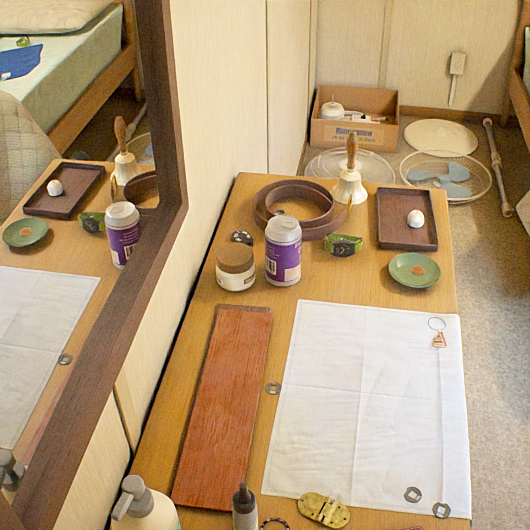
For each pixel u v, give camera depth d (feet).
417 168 9.985
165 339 3.422
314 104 10.685
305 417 3.100
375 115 11.454
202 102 3.681
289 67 7.532
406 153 10.427
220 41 3.946
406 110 11.414
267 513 2.704
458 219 9.000
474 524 5.440
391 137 10.254
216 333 3.510
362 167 9.731
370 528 2.636
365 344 3.467
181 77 3.205
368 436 3.005
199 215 3.904
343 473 2.850
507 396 6.556
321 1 10.392
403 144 10.658
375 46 10.751
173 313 3.534
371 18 10.436
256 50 5.235
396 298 3.747
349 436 3.007
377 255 4.055
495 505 5.576
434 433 3.005
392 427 3.041
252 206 4.487
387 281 3.864
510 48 10.308
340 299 3.748
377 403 3.156
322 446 2.968
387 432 3.020
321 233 4.154
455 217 9.038
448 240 4.166
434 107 11.297
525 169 10.054
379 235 4.119
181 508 2.724
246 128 5.162
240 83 4.722
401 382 3.257
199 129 3.683
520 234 8.719
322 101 11.517
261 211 4.439
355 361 3.373
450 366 3.317
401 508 2.703
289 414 3.115
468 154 10.408
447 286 3.821
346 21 10.548
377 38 10.650
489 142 10.571
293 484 2.812
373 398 3.180
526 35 9.636
